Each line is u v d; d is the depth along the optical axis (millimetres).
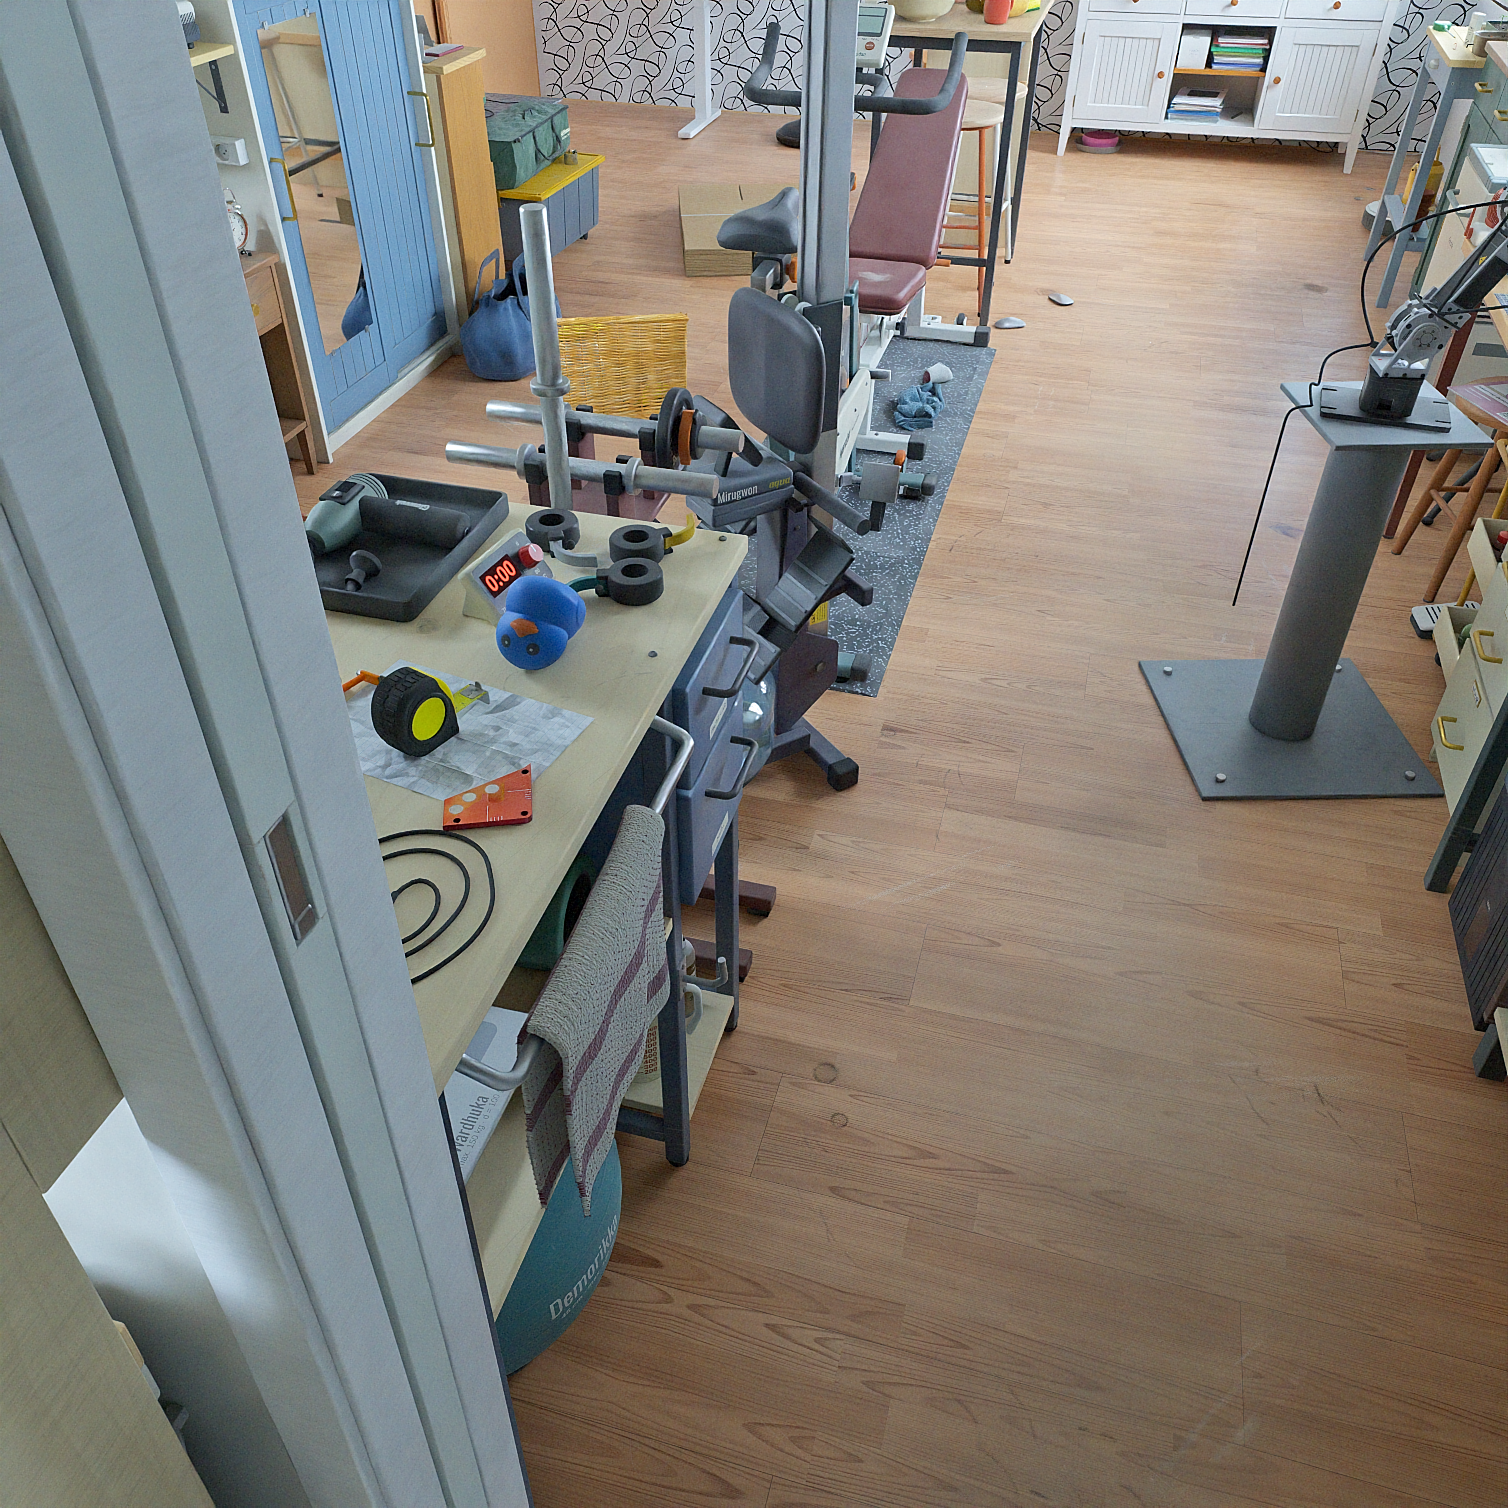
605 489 1686
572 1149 1099
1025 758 2679
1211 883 2390
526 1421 1629
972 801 2570
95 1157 751
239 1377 891
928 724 2769
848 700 2837
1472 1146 1953
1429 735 2746
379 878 765
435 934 1045
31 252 448
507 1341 1461
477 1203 1281
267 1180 712
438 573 1451
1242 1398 1658
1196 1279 1782
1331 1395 1662
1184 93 6315
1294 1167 1921
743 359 2280
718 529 2523
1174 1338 1717
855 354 3248
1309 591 2512
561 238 5067
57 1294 662
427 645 1382
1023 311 4742
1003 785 2609
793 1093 2017
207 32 3087
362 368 3844
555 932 1432
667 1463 1591
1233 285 4958
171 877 577
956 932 2289
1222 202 5814
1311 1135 1964
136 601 525
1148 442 3873
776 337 2153
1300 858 2445
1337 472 2375
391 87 3803
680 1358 1691
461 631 1404
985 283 4538
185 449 535
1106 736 2739
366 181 3755
